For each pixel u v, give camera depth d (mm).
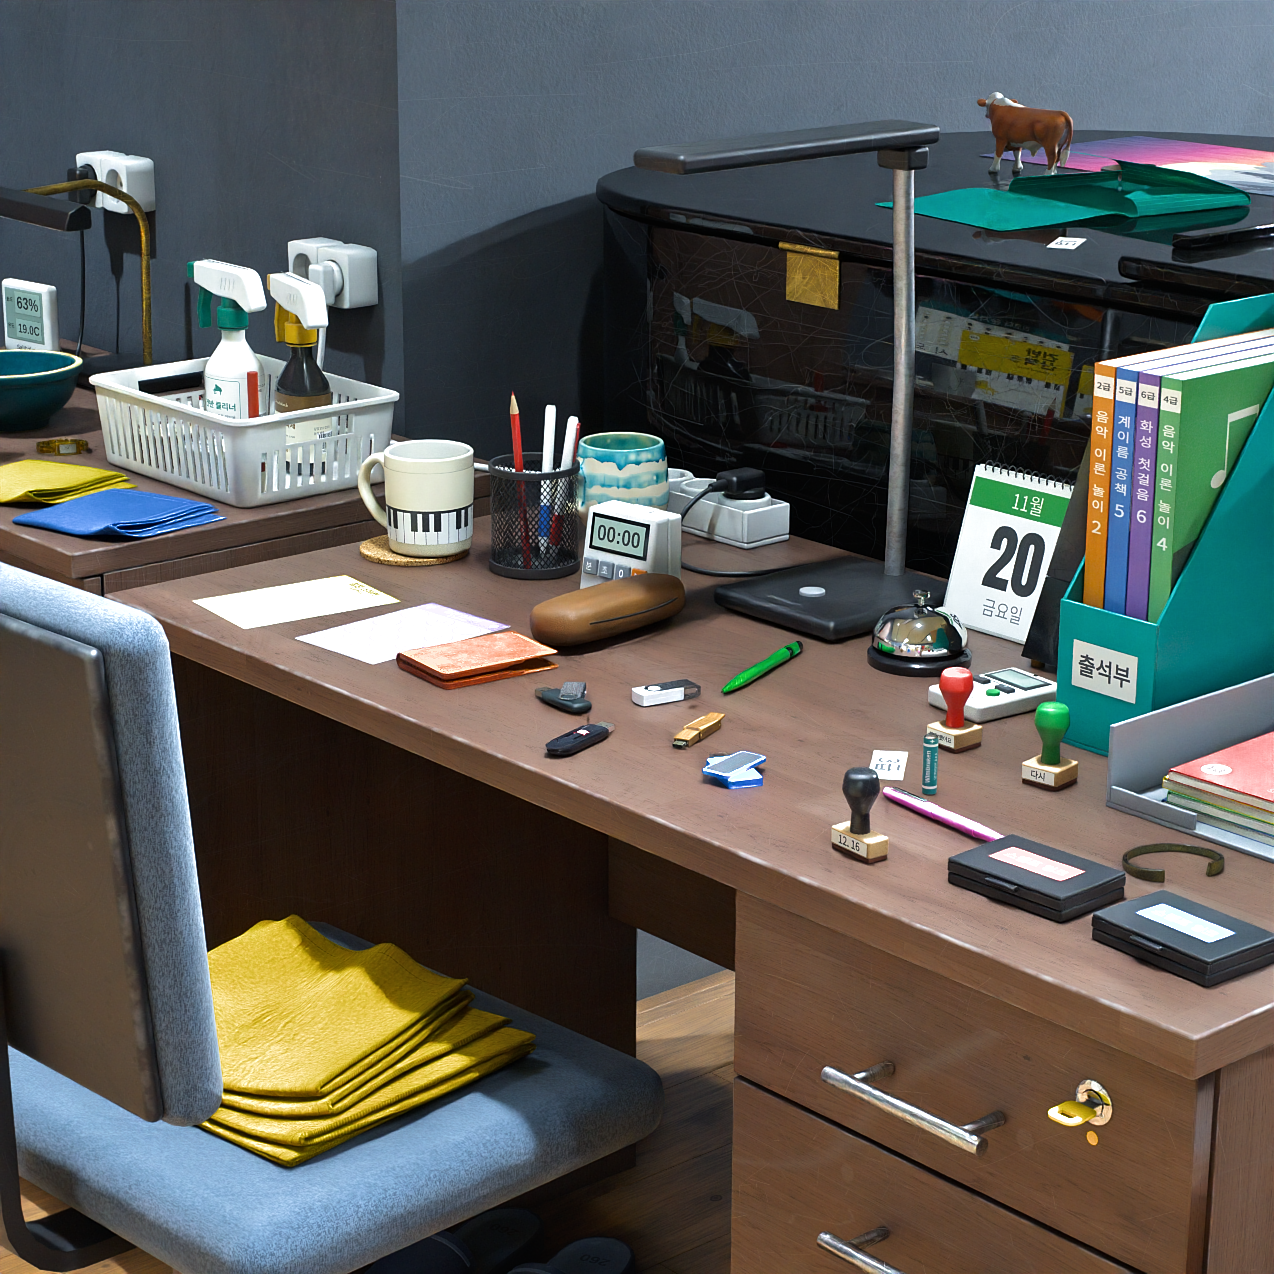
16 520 2686
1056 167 3111
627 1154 3051
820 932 1897
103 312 3495
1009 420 2555
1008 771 2070
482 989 2859
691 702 2219
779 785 2040
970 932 1784
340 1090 2108
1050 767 2030
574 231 3155
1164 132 3411
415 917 2780
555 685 2259
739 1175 2012
